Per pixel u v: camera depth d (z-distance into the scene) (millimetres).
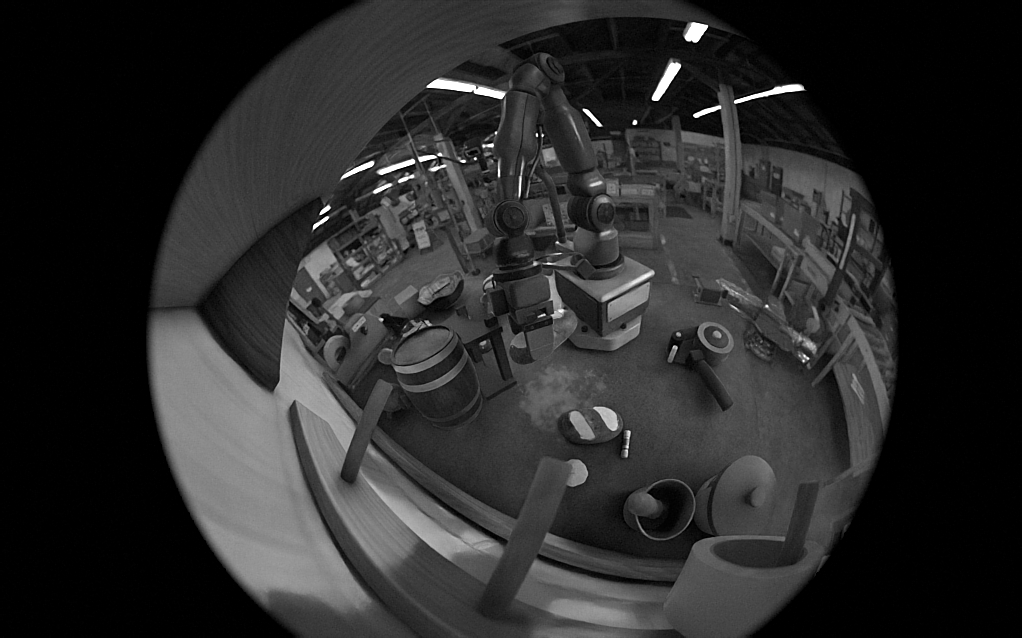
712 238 2309
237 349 100
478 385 446
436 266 4059
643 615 52
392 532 91
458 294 842
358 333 708
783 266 1015
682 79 956
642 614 54
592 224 365
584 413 375
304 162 73
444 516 237
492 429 452
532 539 67
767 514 86
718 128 3039
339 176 160
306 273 6008
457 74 1320
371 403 148
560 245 618
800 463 359
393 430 509
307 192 128
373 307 1052
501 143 193
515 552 64
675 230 2698
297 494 65
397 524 107
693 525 191
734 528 108
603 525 257
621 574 141
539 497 78
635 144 5443
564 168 306
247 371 113
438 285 951
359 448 132
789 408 634
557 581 133
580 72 1712
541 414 449
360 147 124
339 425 324
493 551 180
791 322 684
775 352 899
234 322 94
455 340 376
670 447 312
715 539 67
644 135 4958
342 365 651
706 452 272
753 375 945
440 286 954
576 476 305
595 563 165
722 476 173
